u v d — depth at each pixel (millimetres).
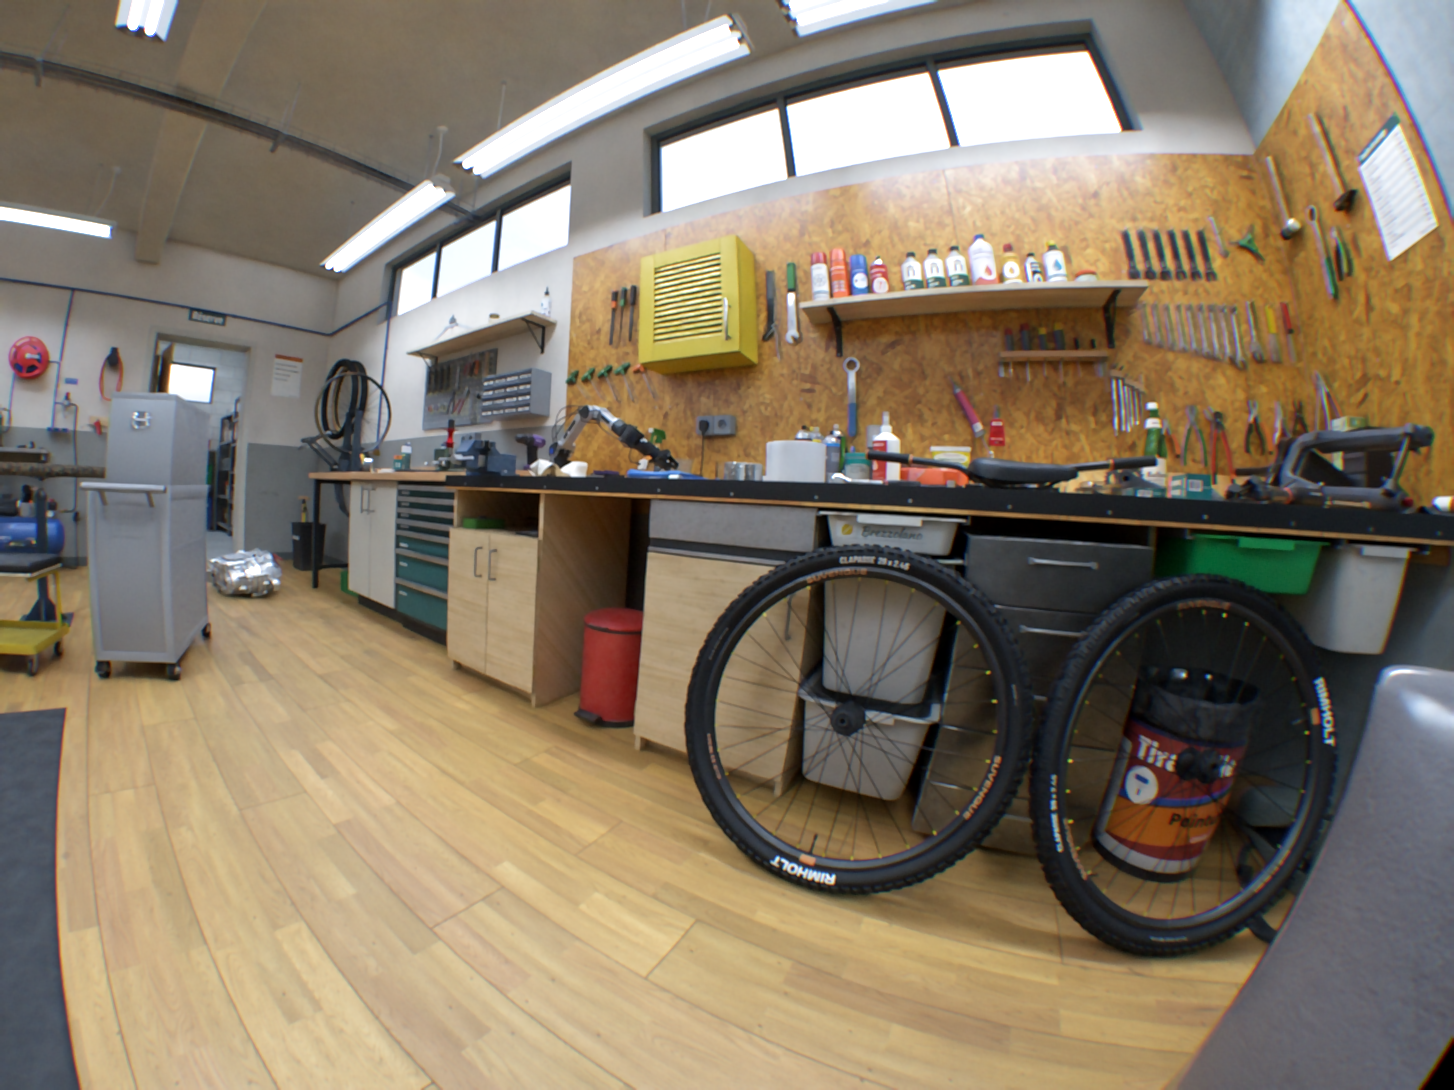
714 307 1798
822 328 1692
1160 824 494
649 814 1081
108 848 649
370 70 1936
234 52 1417
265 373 4272
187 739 1150
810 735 1036
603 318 2391
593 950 656
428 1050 435
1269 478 561
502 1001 539
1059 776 562
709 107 1991
